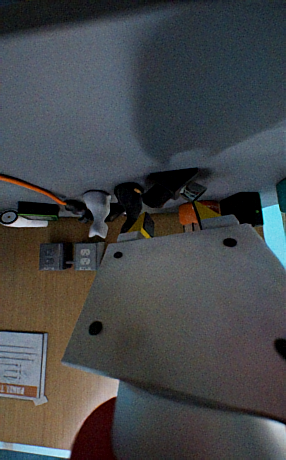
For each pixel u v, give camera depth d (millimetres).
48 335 470
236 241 64
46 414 441
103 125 99
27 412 448
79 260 436
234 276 54
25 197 262
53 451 512
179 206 360
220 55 62
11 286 505
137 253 84
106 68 66
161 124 100
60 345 462
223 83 74
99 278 79
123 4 50
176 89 76
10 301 499
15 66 64
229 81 73
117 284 71
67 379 447
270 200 337
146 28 54
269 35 57
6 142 114
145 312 56
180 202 333
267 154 141
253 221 254
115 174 177
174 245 78
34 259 509
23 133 105
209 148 129
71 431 428
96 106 85
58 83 72
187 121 98
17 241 524
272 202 360
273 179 207
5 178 169
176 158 144
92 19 52
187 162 153
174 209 418
